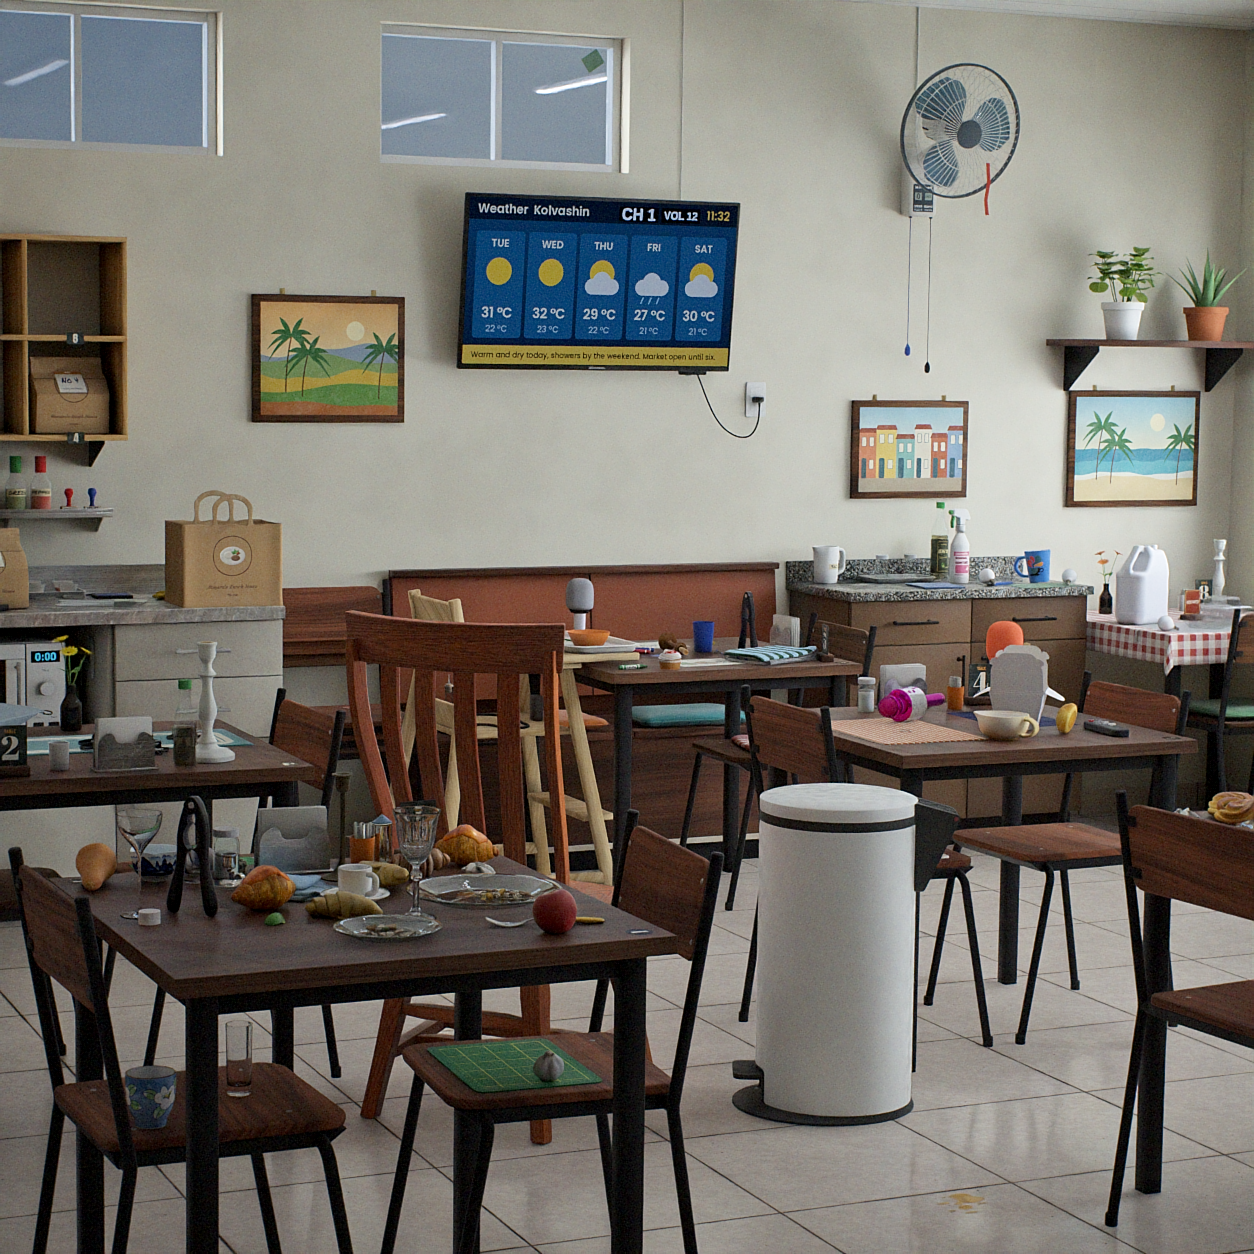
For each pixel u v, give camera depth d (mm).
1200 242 9846
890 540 9440
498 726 5584
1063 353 9654
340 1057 6344
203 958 4010
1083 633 9266
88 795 5733
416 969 4031
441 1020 5788
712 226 8893
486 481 8807
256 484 8494
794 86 9121
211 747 5928
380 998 4060
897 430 9386
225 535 7870
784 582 9286
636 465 9018
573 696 7807
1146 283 9768
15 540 7786
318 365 8518
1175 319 9834
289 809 4666
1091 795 9874
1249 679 9933
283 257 8459
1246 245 9875
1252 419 9872
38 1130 5722
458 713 5604
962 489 9515
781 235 9155
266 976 3933
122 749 5767
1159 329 9810
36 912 4287
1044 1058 6416
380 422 8620
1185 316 9723
